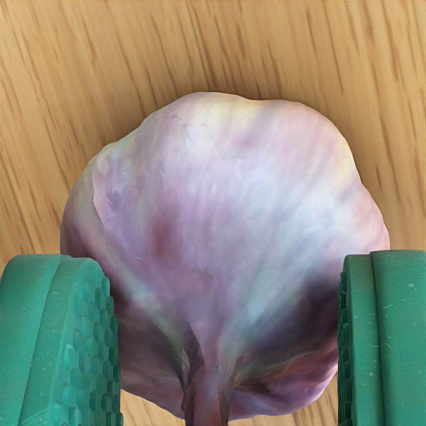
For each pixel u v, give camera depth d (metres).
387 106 0.171
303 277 0.148
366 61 0.168
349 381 0.115
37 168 0.194
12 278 0.128
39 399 0.113
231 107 0.155
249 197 0.147
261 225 0.147
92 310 0.133
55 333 0.120
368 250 0.153
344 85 0.171
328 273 0.149
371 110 0.172
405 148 0.173
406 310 0.118
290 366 0.155
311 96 0.173
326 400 0.201
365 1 0.164
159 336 0.151
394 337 0.115
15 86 0.187
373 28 0.165
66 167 0.193
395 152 0.174
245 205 0.147
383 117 0.172
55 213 0.198
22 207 0.199
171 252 0.147
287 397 0.159
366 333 0.117
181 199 0.147
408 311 0.118
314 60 0.170
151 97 0.181
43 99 0.187
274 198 0.147
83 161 0.191
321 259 0.148
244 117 0.154
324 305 0.150
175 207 0.147
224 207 0.146
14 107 0.190
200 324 0.147
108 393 0.145
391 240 0.182
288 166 0.148
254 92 0.176
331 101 0.173
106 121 0.186
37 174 0.195
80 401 0.125
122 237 0.151
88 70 0.182
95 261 0.139
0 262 0.207
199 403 0.140
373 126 0.173
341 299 0.130
